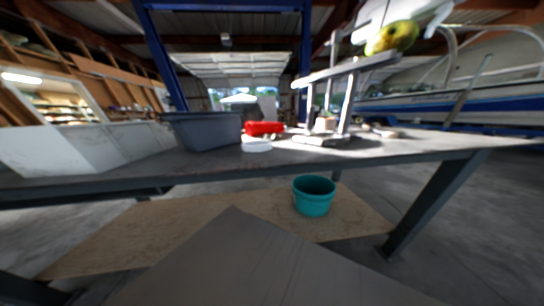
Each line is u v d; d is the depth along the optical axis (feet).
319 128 1.841
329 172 5.225
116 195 1.156
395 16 0.811
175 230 2.218
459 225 2.641
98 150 0.799
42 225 3.215
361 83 23.176
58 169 0.764
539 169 4.629
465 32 14.113
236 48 14.666
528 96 4.865
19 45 6.987
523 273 1.853
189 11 7.546
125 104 11.893
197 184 4.816
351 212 2.412
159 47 7.941
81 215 3.496
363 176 4.775
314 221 2.255
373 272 0.287
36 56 7.311
